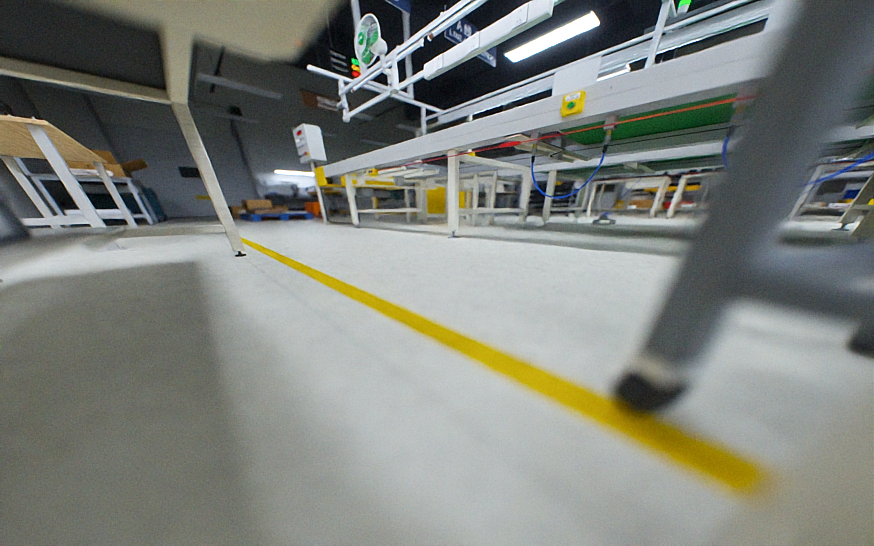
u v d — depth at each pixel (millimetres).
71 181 1178
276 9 192
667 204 4900
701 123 1280
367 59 1901
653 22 4924
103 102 5410
